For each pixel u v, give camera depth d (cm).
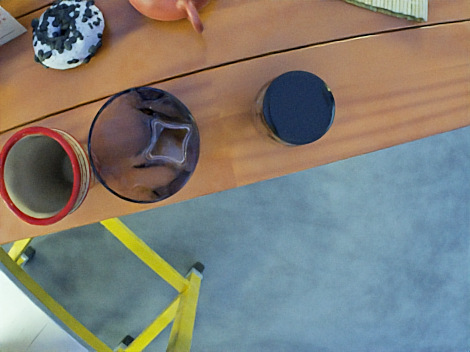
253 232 120.9
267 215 120.7
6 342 48.4
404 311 125.3
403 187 121.6
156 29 40.5
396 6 40.2
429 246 123.7
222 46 40.9
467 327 127.2
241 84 41.3
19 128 40.7
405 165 121.1
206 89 41.2
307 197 120.7
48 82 40.4
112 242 119.7
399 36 41.4
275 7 40.7
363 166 120.6
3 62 40.0
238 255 121.3
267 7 40.7
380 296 124.4
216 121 41.5
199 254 120.9
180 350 68.7
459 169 122.0
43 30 36.9
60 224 41.7
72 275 120.0
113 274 120.5
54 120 40.8
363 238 122.4
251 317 123.2
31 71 40.3
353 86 41.7
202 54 40.9
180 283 100.4
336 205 121.2
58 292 120.3
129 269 120.5
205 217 120.1
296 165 42.2
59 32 38.3
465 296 126.0
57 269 119.7
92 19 37.4
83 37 37.1
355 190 121.1
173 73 40.9
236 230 120.7
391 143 42.4
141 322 122.1
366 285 123.8
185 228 120.1
